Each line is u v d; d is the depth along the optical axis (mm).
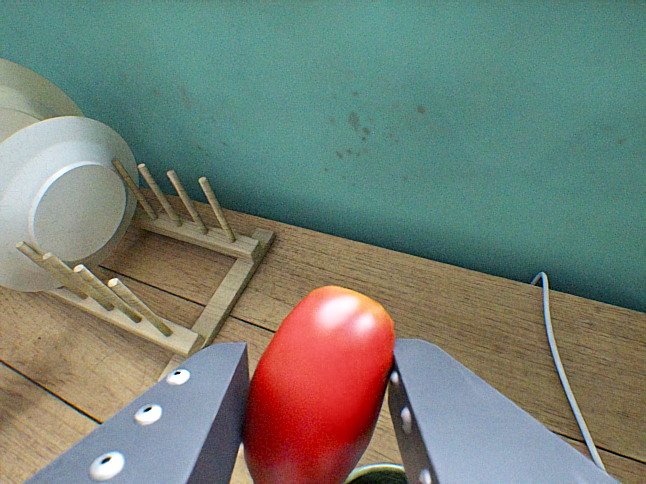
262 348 339
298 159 391
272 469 89
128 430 77
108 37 361
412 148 321
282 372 94
